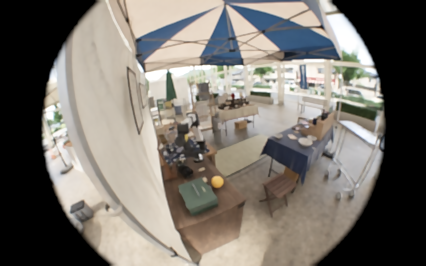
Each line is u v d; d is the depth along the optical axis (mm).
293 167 1148
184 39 2136
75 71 150
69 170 1689
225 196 646
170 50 2362
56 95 1673
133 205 365
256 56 3082
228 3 1381
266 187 1097
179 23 1396
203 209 542
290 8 761
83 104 199
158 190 1143
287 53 2179
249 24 1808
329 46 1228
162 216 761
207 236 589
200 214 534
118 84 562
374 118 1784
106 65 398
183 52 2607
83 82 193
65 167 1657
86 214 766
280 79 6370
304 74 4524
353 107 2631
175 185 756
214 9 1556
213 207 576
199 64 3097
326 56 1361
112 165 329
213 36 2277
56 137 2902
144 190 654
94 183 168
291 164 1188
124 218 220
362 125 2309
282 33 1643
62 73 89
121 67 654
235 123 3791
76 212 645
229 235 731
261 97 7648
